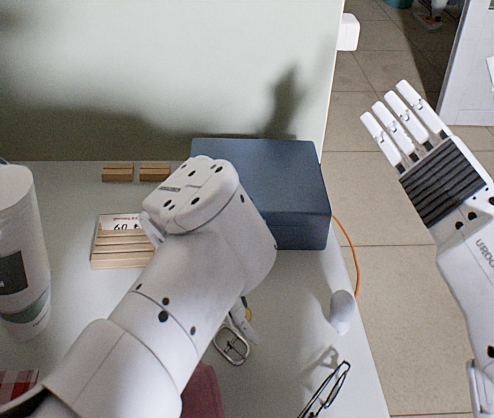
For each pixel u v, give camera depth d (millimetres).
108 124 930
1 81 875
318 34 870
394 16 3454
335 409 547
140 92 902
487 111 2175
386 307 1364
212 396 547
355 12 3495
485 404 302
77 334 614
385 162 1952
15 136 930
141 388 281
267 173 790
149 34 850
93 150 955
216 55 877
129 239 730
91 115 918
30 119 915
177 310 325
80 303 653
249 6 838
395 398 1148
